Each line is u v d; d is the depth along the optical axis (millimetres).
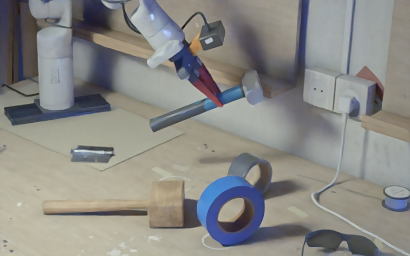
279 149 2348
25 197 2074
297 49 2192
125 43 2425
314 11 2157
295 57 2195
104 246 1889
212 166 2239
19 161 2241
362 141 2175
